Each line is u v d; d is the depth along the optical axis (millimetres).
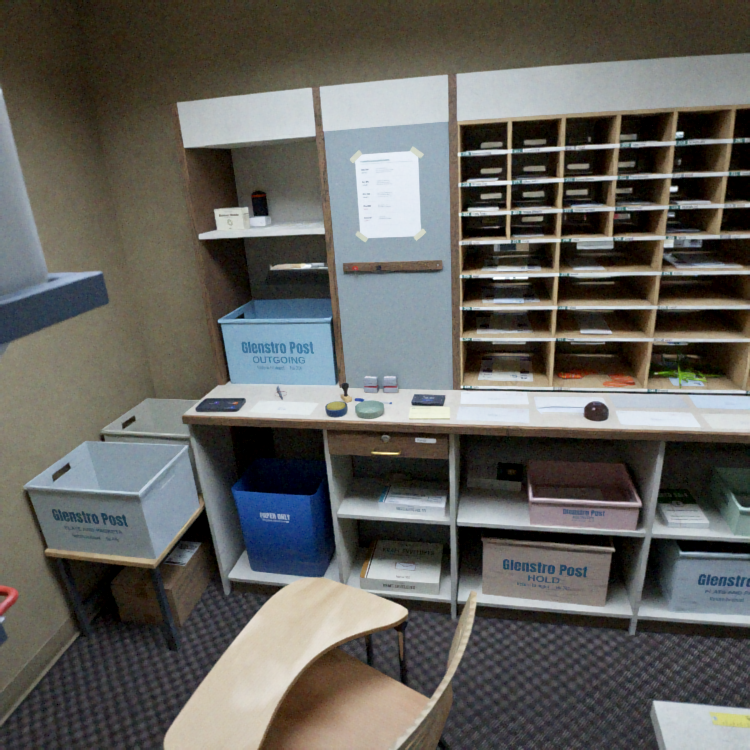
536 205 1926
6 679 1843
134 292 2517
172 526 2012
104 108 2222
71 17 2084
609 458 2320
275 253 2419
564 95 1647
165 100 2162
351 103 1776
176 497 2039
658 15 1743
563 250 2189
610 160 1739
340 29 1946
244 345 2210
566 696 1802
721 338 1819
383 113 1768
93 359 2273
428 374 2078
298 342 2158
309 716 1312
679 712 808
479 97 1696
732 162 1946
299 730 1278
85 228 2209
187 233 2357
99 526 1903
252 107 1841
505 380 2083
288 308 2466
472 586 2178
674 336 1867
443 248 1893
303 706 1336
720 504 1921
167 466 1969
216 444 2239
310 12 1944
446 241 1882
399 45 1929
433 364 2059
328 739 1258
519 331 2012
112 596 2376
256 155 2275
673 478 2145
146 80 2147
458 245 1878
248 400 2109
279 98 1813
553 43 1834
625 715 1720
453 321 1982
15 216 430
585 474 2107
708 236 1711
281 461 2402
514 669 1916
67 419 2133
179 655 2059
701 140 1617
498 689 1846
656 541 2140
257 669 1228
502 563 2057
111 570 2390
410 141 1784
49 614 2041
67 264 2118
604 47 1808
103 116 2235
